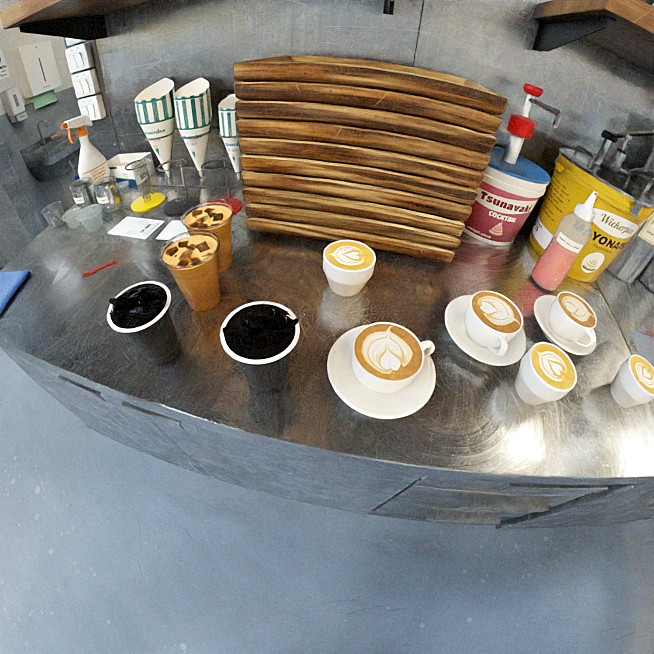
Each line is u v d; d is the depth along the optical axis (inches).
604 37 13.62
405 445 15.21
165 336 15.91
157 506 40.17
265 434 15.21
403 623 31.49
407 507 29.71
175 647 26.67
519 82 22.43
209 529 39.12
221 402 16.16
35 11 12.32
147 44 24.51
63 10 14.54
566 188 22.43
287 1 20.86
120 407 23.14
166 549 36.08
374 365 15.44
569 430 15.70
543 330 20.00
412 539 39.93
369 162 19.62
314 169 20.76
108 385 16.04
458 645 28.65
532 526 33.24
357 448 15.02
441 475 15.17
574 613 29.08
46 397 49.01
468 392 17.42
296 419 15.87
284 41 24.17
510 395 17.34
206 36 24.03
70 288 21.12
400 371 15.29
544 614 29.97
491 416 16.39
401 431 15.72
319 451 15.10
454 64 23.05
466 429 15.86
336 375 16.88
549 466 14.26
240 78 16.35
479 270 25.30
